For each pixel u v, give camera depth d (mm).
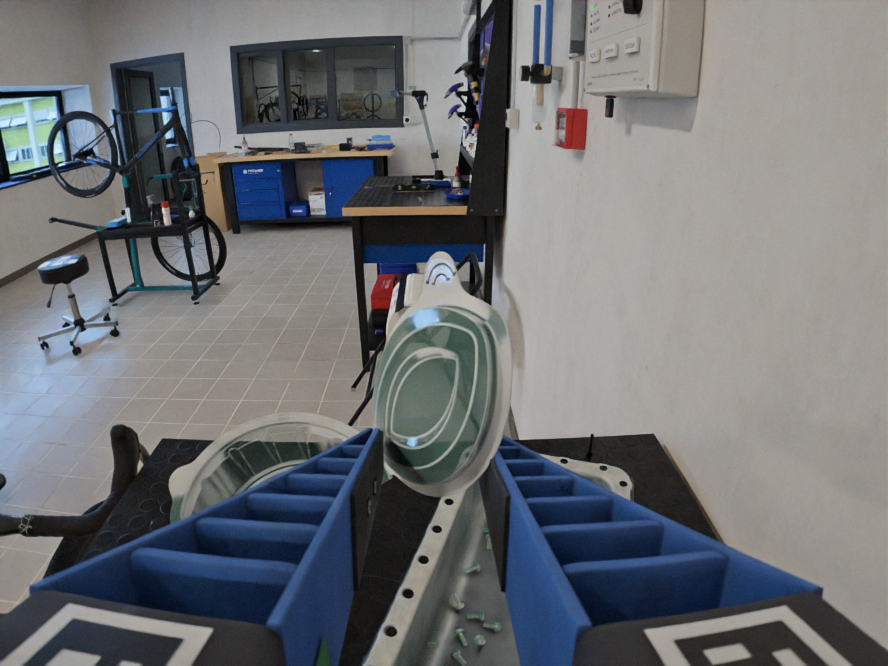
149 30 4975
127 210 3340
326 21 5099
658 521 74
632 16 595
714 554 61
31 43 4002
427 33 5208
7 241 3989
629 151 813
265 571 58
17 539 1417
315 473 109
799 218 406
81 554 715
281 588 58
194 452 647
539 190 1541
